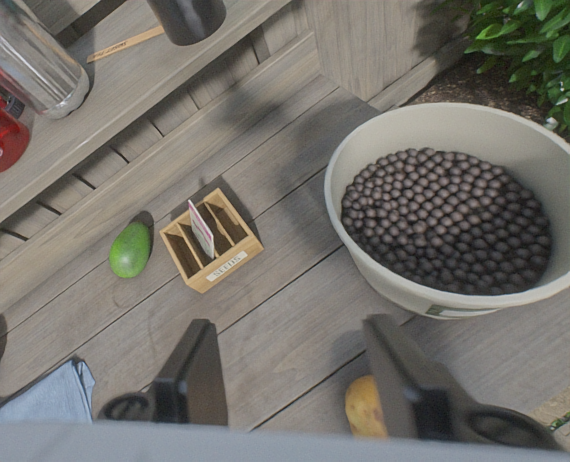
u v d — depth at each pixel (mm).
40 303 685
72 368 567
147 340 551
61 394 557
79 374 562
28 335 657
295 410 424
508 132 337
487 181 375
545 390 347
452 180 381
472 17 867
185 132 617
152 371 523
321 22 771
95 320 611
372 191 411
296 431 414
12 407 570
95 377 557
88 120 395
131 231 607
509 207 347
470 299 270
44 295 691
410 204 386
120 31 473
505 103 977
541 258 315
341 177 408
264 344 476
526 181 352
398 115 380
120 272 584
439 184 388
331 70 888
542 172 327
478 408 58
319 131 613
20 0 340
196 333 99
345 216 421
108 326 594
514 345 372
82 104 418
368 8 803
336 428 399
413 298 335
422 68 1020
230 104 621
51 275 708
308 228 533
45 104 387
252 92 626
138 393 77
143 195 675
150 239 650
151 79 383
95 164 745
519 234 340
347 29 810
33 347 638
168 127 774
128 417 69
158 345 539
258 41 622
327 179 372
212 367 98
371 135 398
